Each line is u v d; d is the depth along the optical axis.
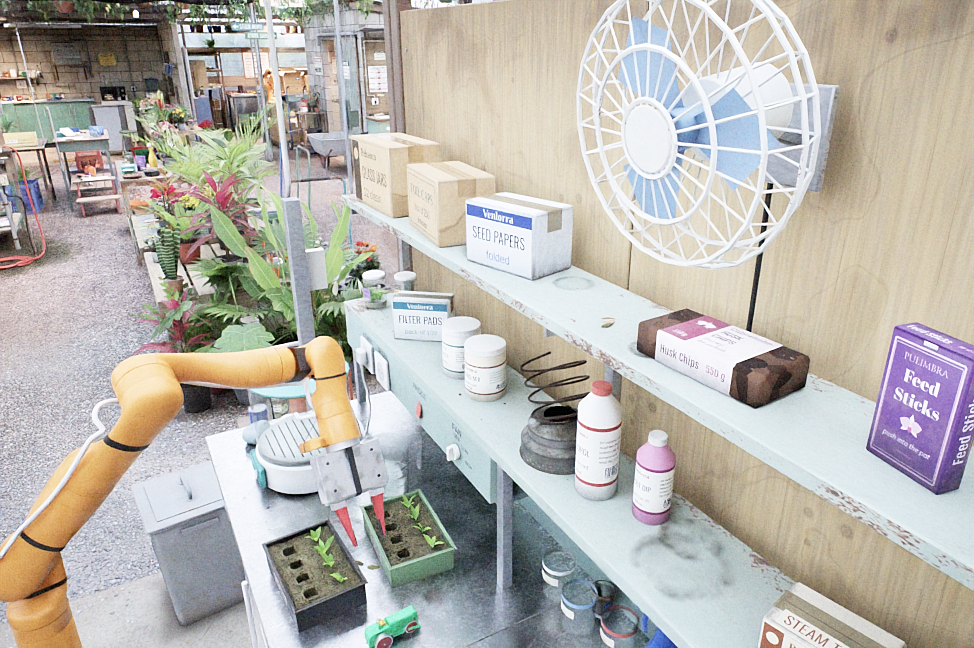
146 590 2.585
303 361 1.293
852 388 0.877
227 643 2.356
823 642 0.767
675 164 0.687
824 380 0.858
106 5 11.374
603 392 1.078
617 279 1.262
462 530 1.568
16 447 3.513
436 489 1.713
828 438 0.731
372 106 10.489
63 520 1.126
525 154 1.460
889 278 0.807
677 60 0.635
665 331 0.889
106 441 1.082
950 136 0.720
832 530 0.945
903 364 0.653
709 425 0.788
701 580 0.967
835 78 0.819
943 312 0.760
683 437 1.182
